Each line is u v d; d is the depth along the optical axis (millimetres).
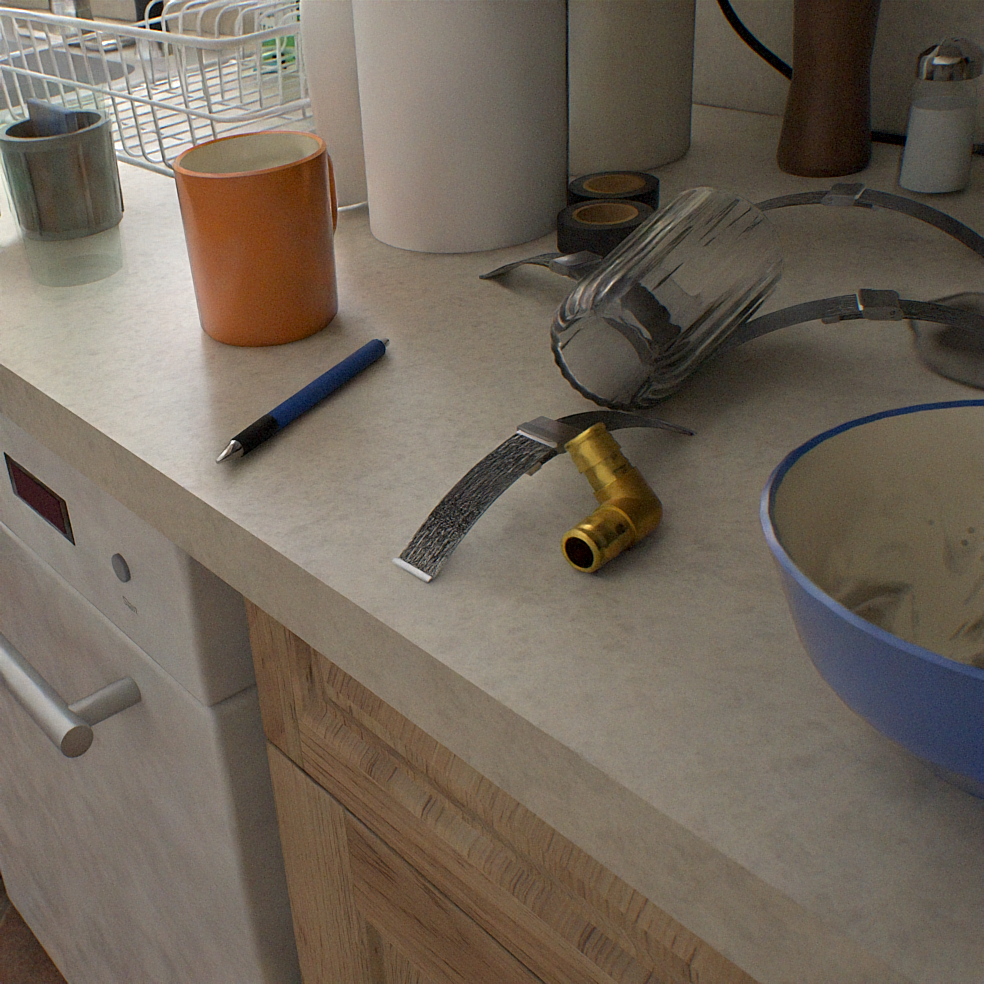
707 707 398
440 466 552
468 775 531
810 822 353
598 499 484
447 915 586
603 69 831
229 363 676
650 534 486
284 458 576
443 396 610
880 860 338
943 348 586
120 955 1079
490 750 429
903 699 318
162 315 749
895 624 398
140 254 851
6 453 826
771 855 345
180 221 903
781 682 404
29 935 1533
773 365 593
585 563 470
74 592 821
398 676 464
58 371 697
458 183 752
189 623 665
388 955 678
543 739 400
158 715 766
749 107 951
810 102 794
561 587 463
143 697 777
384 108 756
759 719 391
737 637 426
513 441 505
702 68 973
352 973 709
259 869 756
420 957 627
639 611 445
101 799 947
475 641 442
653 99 842
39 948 1514
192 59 1383
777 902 336
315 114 823
